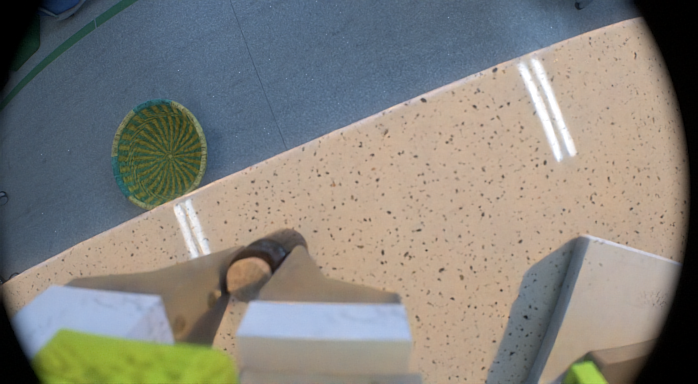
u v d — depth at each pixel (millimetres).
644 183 140
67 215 1198
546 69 144
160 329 74
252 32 1080
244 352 65
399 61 1026
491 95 148
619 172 141
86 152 1176
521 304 149
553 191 146
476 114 149
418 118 152
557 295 147
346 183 157
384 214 156
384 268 156
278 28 1069
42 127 1205
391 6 1023
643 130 139
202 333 96
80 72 1172
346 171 157
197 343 92
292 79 1069
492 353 151
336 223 158
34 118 1211
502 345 151
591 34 141
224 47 1094
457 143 150
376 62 1035
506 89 147
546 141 145
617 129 141
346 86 1049
